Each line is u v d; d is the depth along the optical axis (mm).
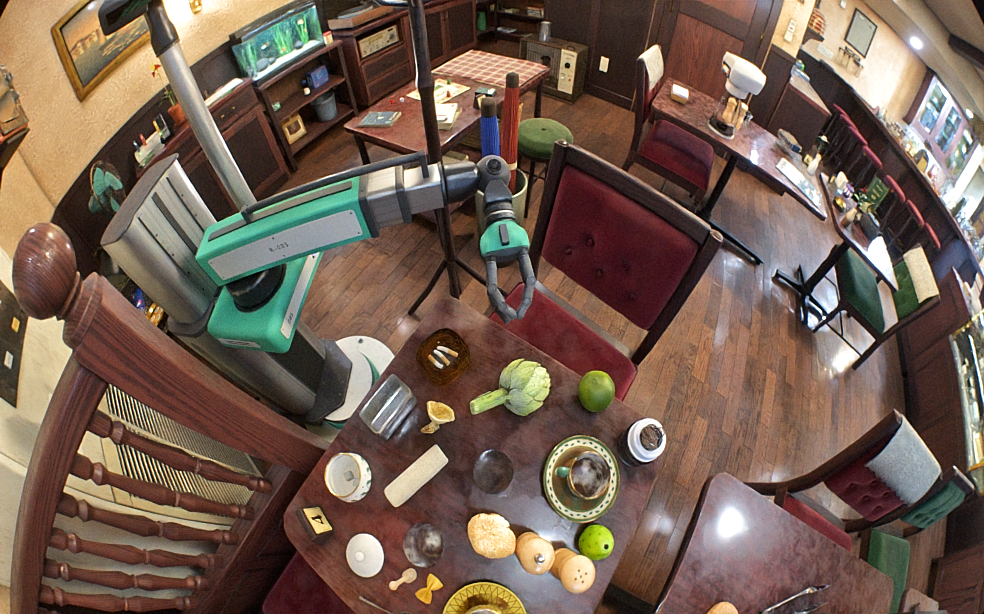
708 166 1424
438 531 496
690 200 1865
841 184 965
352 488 521
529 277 562
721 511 479
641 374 1300
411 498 523
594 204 755
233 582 483
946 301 682
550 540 486
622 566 939
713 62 1709
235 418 380
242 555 480
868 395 1118
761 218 1827
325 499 514
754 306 1458
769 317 1421
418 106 1355
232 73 1476
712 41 1597
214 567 415
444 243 1130
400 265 1601
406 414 587
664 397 1245
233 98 1341
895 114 1502
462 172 559
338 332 1420
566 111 2391
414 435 579
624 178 690
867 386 1147
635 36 1947
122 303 203
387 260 1621
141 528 245
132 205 370
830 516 620
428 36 2377
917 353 968
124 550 212
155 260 426
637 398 1249
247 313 590
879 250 870
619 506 507
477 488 533
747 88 924
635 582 903
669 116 1217
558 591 441
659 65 1336
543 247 954
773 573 392
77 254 804
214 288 614
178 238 483
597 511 491
